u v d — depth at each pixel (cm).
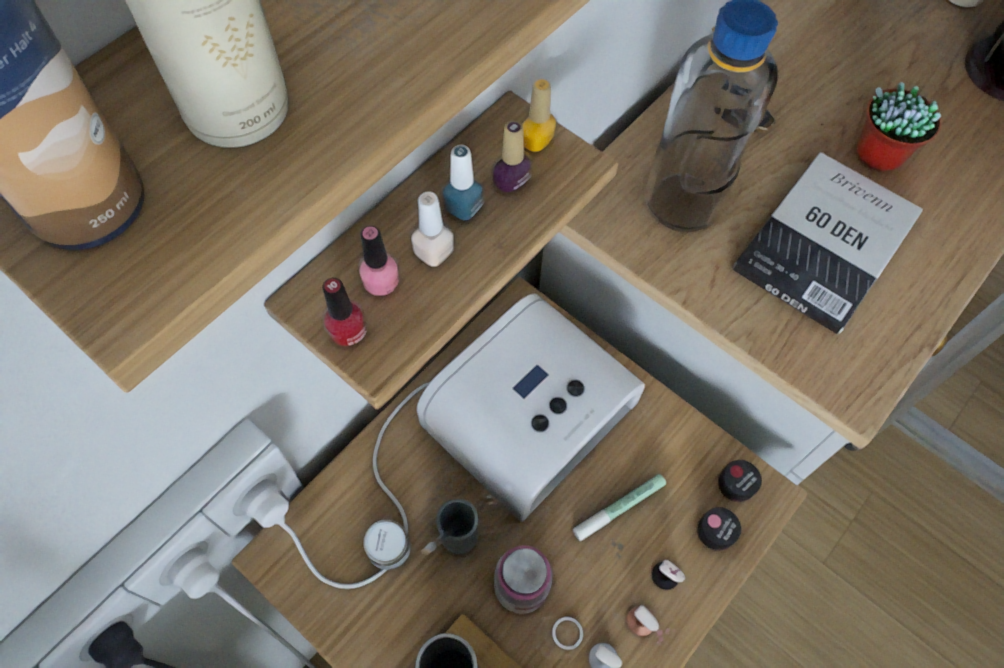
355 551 88.7
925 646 156.9
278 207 36.2
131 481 67.4
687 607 86.5
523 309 92.5
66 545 65.8
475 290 66.7
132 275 34.6
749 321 90.6
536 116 69.7
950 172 100.2
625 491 92.1
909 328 90.5
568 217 71.2
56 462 58.2
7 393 50.3
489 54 40.5
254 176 37.0
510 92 76.2
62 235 33.9
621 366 91.0
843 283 90.8
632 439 94.8
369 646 84.4
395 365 63.6
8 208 36.0
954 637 157.7
